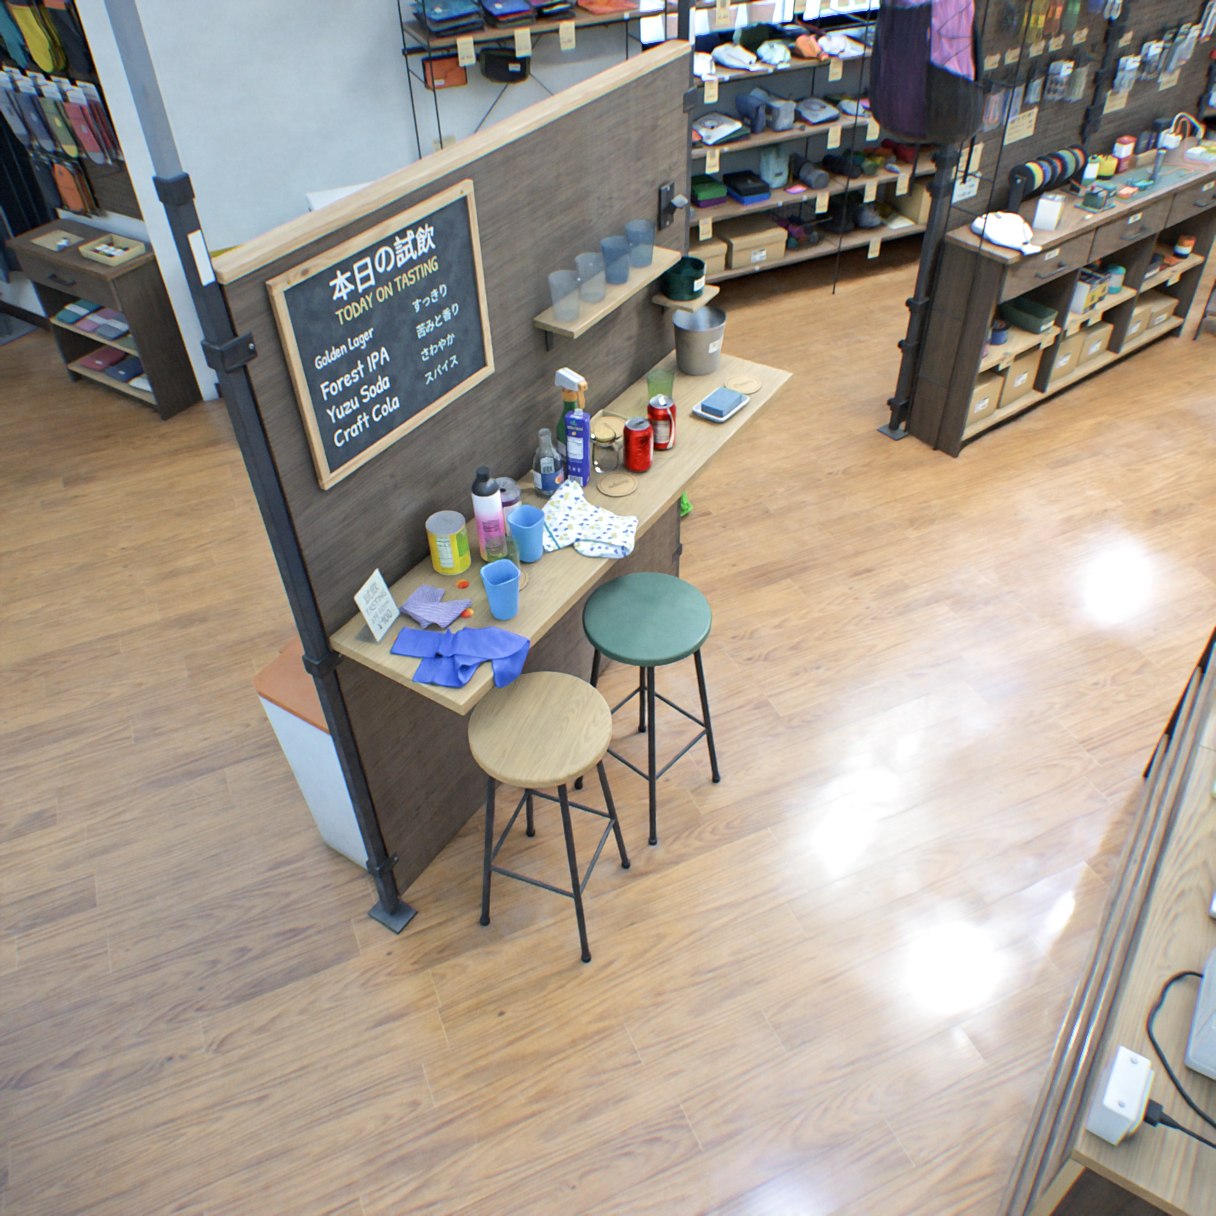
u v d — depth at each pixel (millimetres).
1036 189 3475
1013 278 3389
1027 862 2549
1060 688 2969
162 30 3489
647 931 2442
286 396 1610
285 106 3788
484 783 2622
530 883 2310
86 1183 2075
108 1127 2156
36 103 3679
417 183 1682
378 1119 2151
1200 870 1541
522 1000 2329
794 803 2699
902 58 2997
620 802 2718
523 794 2749
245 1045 2278
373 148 4002
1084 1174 1279
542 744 2073
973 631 3153
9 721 3021
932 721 2892
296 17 3629
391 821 2310
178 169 1332
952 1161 2050
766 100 4304
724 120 4284
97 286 3881
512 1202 2025
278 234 1520
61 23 3424
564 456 2260
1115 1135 1248
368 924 2484
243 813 2742
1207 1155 1249
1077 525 3516
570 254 2121
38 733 2982
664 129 2257
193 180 3813
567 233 2087
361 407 1746
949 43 2915
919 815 2660
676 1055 2226
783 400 4185
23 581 3495
